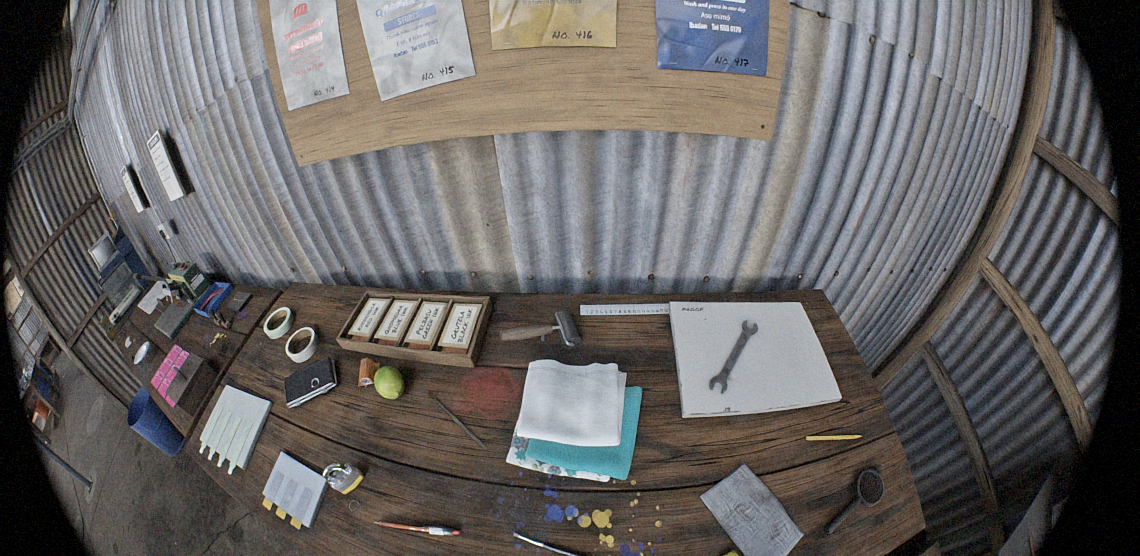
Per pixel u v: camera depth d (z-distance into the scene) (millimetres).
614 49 406
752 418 434
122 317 646
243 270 927
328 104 463
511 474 403
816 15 349
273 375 513
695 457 400
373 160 627
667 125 474
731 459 386
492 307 683
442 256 772
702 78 417
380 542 294
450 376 546
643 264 751
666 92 439
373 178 656
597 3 360
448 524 334
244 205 704
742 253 714
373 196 679
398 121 491
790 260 716
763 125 447
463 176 650
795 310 589
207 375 482
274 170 639
